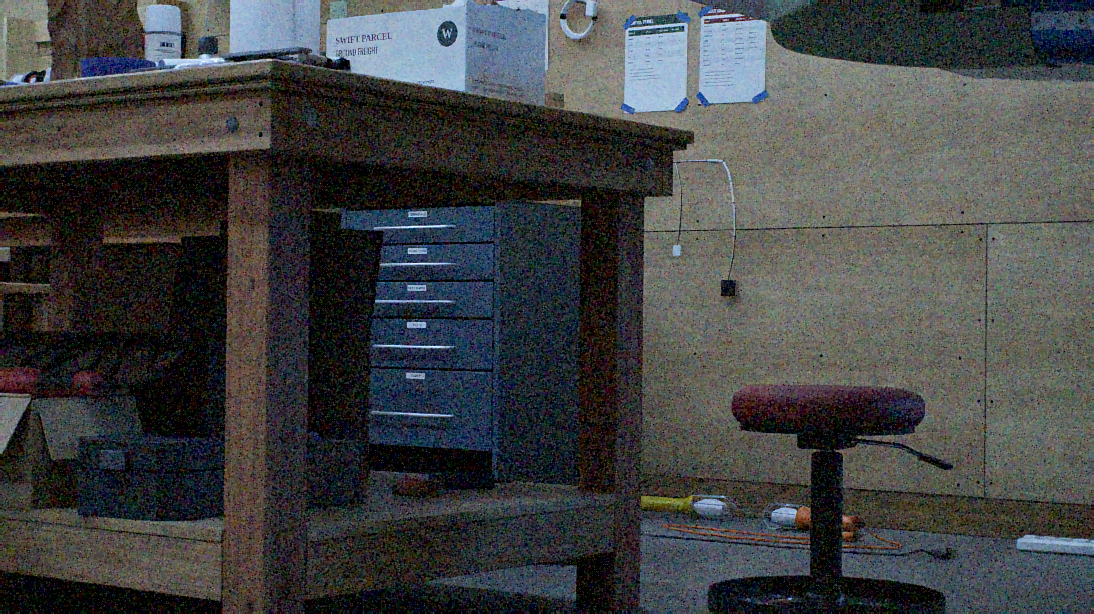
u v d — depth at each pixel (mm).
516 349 5259
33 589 3691
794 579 3213
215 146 2778
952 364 4900
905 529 4972
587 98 5608
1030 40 2474
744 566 4179
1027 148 4789
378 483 3654
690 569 4115
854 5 2637
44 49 7103
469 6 3196
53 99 2971
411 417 5376
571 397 5473
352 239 3678
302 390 2821
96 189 4473
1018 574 4105
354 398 3714
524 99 3331
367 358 3744
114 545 2955
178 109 2826
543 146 3245
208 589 2828
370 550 2947
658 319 5445
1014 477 4795
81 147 2957
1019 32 2480
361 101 2863
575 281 5487
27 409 3080
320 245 3607
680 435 5394
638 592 3560
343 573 2897
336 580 2884
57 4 3473
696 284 5370
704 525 5030
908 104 4987
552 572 4036
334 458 3185
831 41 2673
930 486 4932
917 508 4952
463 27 3191
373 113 2890
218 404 3418
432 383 5332
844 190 5095
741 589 3169
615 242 3504
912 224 4975
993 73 3744
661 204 5445
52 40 3481
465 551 3138
